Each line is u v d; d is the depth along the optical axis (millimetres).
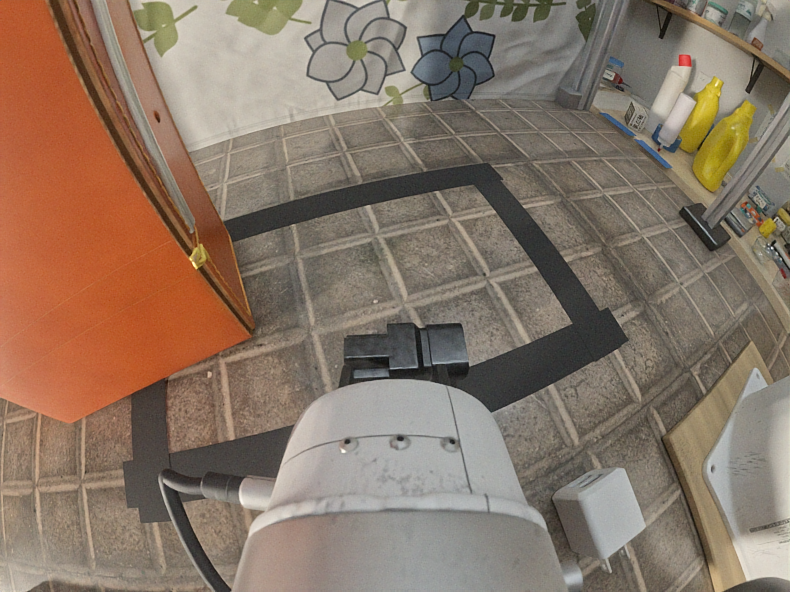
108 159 60
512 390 157
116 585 85
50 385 97
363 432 76
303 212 227
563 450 138
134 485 119
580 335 174
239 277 180
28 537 80
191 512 117
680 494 115
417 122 309
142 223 81
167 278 103
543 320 180
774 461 74
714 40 481
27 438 118
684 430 129
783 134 112
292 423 147
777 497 63
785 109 99
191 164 144
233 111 274
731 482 99
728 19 382
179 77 217
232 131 293
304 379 159
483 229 220
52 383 97
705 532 93
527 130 314
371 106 329
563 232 222
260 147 283
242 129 296
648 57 781
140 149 70
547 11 256
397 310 183
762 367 145
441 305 185
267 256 204
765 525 65
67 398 110
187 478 80
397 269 199
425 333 150
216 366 161
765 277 389
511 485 67
